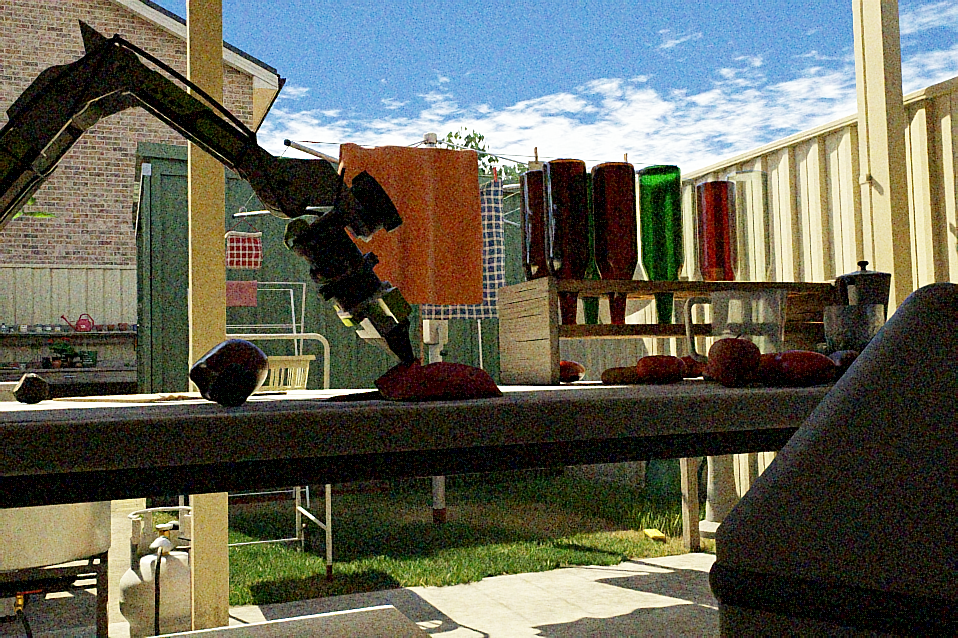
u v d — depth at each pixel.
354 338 5.774
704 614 2.843
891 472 0.657
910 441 0.649
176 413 0.840
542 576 3.403
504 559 3.646
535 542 3.957
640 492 5.309
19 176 0.946
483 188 4.252
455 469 0.889
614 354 5.622
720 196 4.658
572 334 1.501
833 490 0.685
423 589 3.253
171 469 0.794
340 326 5.764
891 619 0.649
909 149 3.538
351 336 5.768
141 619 2.680
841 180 3.865
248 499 5.472
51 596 3.308
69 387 10.618
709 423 0.973
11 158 0.944
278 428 0.807
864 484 0.670
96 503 2.509
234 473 0.813
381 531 4.346
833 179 3.918
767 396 1.004
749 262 4.443
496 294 4.225
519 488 5.463
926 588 0.640
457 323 6.055
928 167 3.440
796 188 4.152
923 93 3.442
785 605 0.702
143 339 5.969
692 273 4.852
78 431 0.748
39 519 2.376
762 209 4.323
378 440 0.839
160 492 0.789
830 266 3.955
